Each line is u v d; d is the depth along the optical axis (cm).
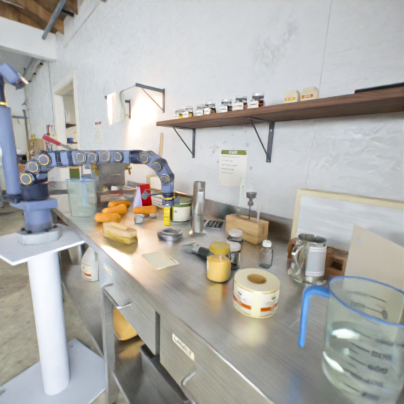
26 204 93.2
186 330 47.7
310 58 87.9
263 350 42.0
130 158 86.7
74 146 634.9
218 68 121.7
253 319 49.9
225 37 116.0
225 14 114.4
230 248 69.7
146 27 166.6
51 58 347.9
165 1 147.4
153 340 61.2
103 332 103.7
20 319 168.1
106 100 234.2
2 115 92.8
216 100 125.3
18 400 113.2
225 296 57.7
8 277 221.5
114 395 111.8
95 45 238.8
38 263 101.1
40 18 295.0
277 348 42.6
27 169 94.3
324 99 67.0
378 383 30.8
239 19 108.9
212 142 131.1
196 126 129.1
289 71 94.3
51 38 343.5
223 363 40.2
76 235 110.1
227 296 57.7
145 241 91.1
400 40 68.9
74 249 204.6
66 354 118.8
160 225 111.9
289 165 99.0
